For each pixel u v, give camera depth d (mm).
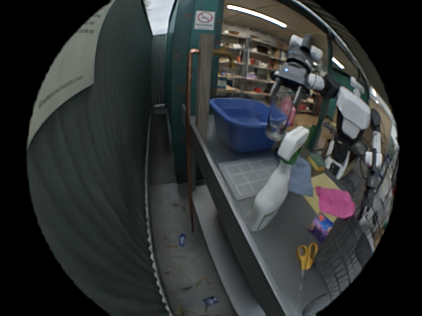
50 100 102
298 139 231
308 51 294
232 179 527
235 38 2783
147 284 500
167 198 1486
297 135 239
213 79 1122
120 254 390
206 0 634
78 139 278
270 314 153
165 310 480
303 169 576
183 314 552
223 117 590
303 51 306
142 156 1531
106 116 522
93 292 86
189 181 844
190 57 481
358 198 1452
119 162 679
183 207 1416
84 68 226
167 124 2601
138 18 679
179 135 1323
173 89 1072
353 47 694
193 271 918
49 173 132
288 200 461
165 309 503
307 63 313
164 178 1707
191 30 824
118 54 535
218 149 674
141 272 526
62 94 151
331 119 4628
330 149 769
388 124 1459
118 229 491
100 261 232
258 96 3950
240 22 2352
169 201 1459
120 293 224
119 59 596
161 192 1540
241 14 1749
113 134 640
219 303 684
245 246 284
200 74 521
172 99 1118
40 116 74
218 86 1556
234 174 548
